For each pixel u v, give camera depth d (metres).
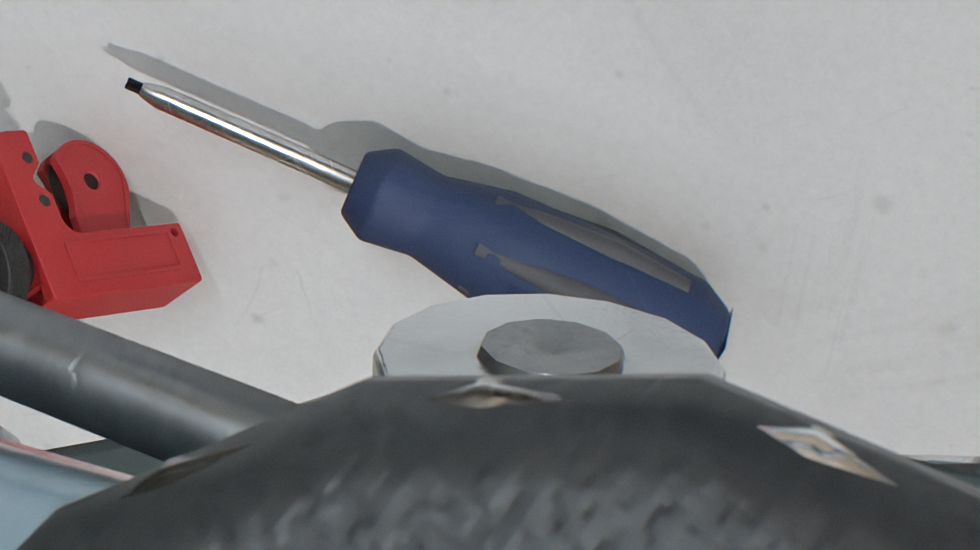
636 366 0.088
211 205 0.537
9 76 0.534
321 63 0.496
